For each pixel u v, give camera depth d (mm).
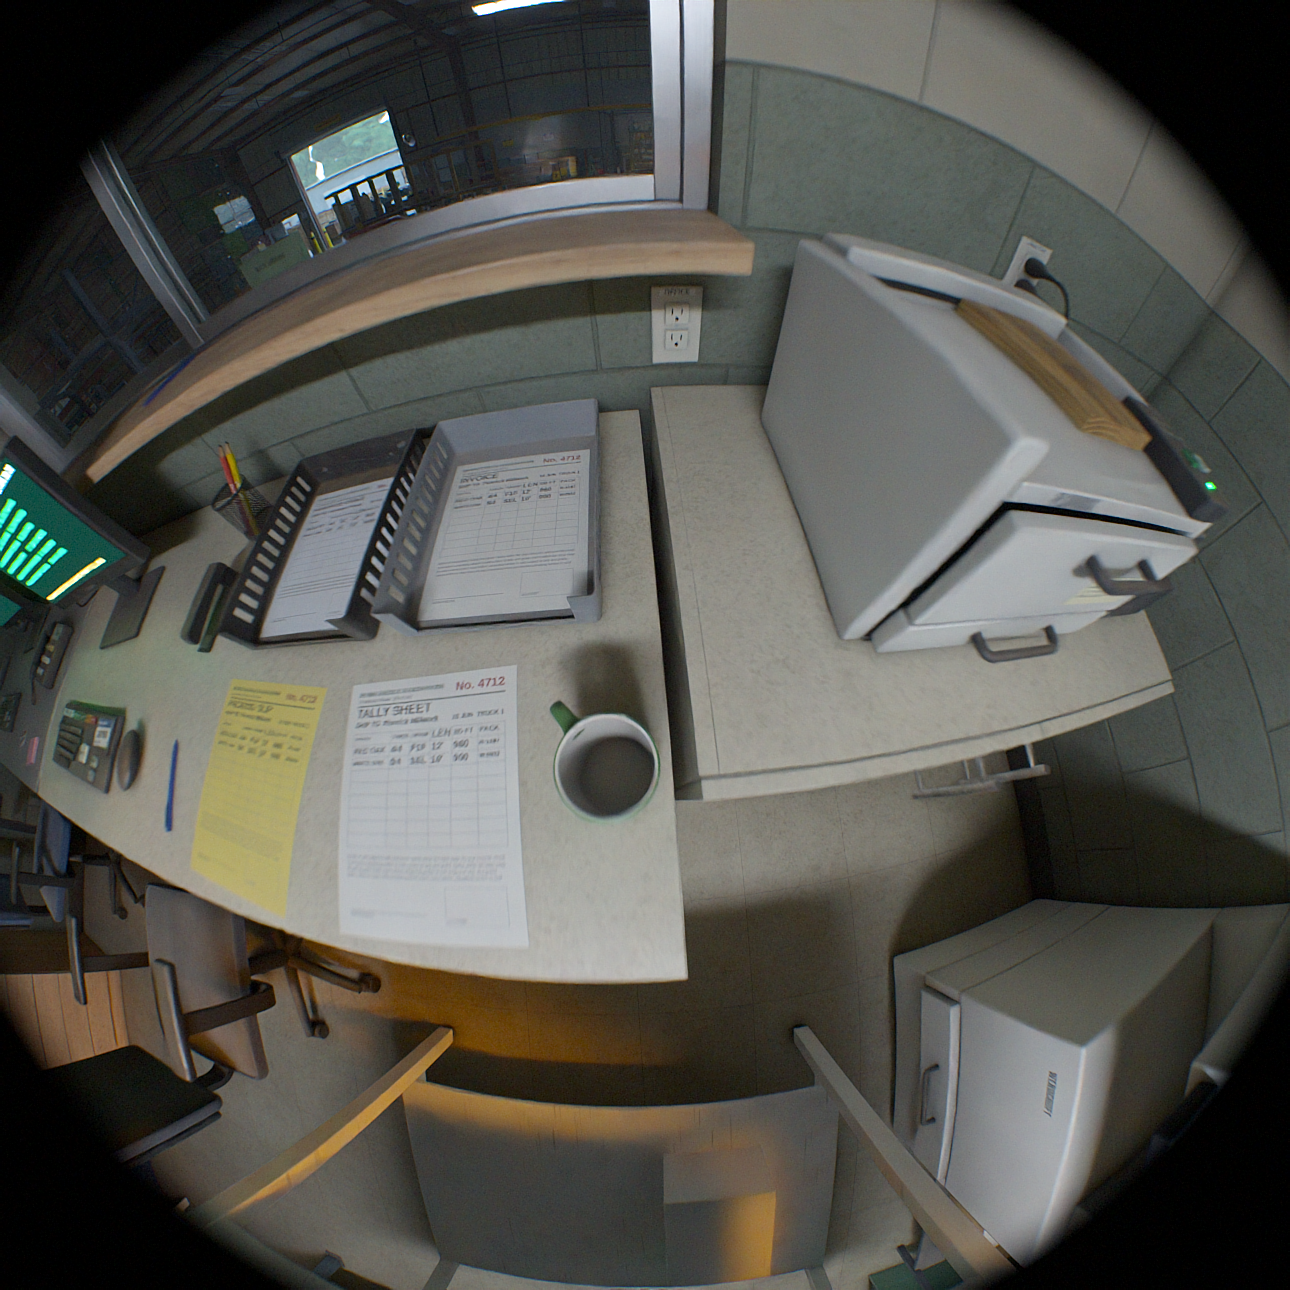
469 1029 741
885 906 840
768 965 805
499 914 297
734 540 412
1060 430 181
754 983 787
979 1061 363
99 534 310
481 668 403
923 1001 563
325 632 428
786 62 147
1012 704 314
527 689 390
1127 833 505
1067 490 153
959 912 800
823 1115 462
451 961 277
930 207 266
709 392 542
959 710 317
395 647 418
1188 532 168
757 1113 484
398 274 290
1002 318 237
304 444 551
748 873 915
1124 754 555
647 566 450
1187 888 294
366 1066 653
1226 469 243
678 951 281
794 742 317
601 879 311
